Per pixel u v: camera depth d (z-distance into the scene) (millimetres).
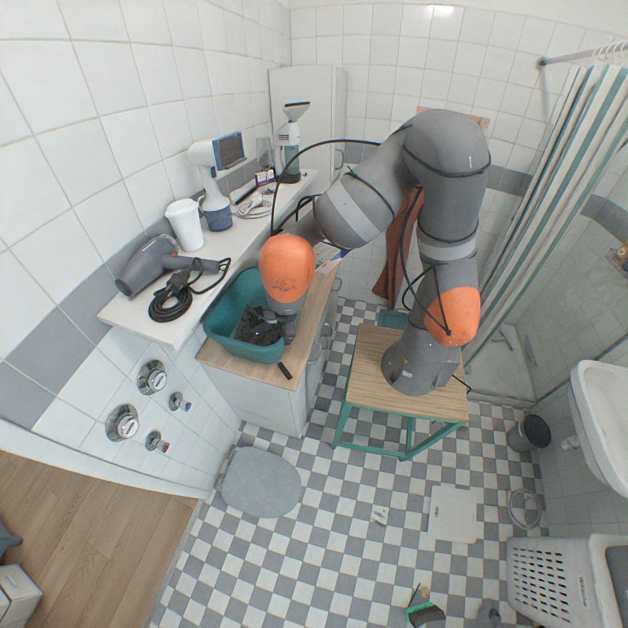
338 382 1740
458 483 1200
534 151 1009
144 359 685
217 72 642
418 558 954
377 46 927
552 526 910
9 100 225
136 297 530
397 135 386
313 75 879
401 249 459
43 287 366
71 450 439
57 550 889
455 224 397
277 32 867
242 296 1075
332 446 1369
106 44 320
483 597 774
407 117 1151
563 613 489
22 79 229
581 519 771
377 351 971
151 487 737
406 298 2119
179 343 454
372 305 2248
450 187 330
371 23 854
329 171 1211
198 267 552
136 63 396
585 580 479
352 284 2198
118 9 306
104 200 455
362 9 815
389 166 403
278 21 838
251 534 1082
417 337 737
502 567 850
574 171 592
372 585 888
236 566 963
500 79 846
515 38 699
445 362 760
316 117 1021
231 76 713
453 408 784
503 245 1018
